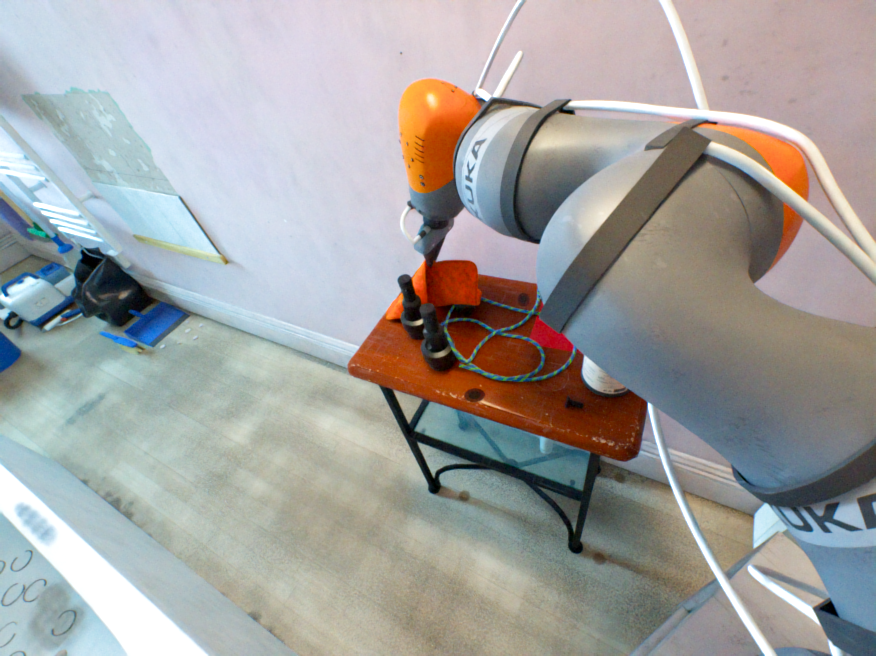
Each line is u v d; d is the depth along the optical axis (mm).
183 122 1125
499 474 1371
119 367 2063
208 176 1259
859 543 220
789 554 593
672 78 556
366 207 1026
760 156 269
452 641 1084
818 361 220
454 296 843
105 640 1081
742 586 577
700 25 505
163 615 722
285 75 852
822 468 223
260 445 1605
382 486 1409
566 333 305
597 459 746
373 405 1648
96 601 756
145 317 2259
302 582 1242
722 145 257
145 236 1830
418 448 1158
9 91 1466
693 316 238
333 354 1762
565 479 1324
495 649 1058
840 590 242
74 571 801
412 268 1115
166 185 1423
